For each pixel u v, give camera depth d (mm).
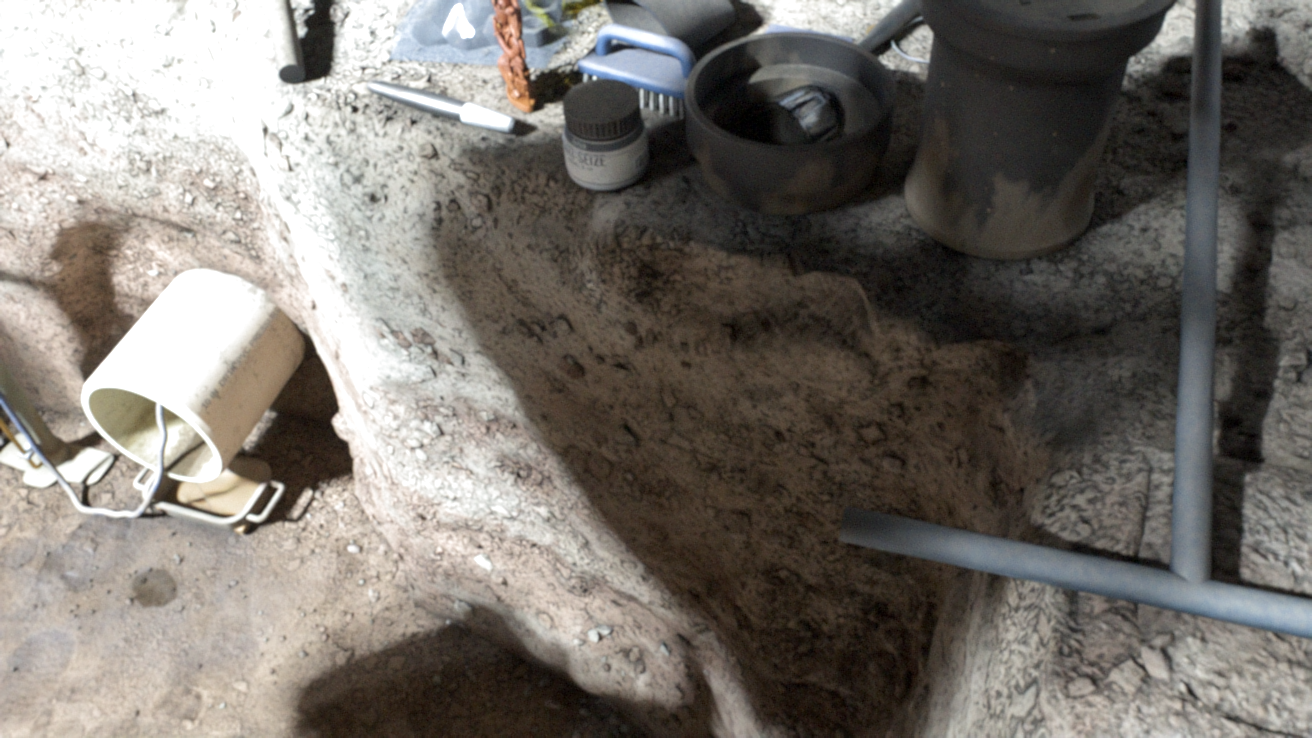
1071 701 729
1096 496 848
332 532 2235
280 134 1319
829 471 1205
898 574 1258
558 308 1288
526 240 1244
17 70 1813
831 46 1179
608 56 1261
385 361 1549
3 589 2185
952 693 1010
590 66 1255
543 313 1323
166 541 2242
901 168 1167
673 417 1286
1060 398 942
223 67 1522
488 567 1864
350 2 1450
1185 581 740
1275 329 968
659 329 1187
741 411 1205
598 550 1633
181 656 2067
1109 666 738
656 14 1256
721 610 1472
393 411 1649
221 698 2006
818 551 1301
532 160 1205
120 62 1691
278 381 2171
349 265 1433
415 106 1267
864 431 1140
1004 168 998
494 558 1848
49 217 2041
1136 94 1225
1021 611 838
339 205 1354
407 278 1390
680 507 1403
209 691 2016
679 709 1789
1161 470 844
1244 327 974
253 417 2116
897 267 1065
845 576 1296
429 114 1275
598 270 1180
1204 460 795
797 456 1209
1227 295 1007
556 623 1884
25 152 1944
